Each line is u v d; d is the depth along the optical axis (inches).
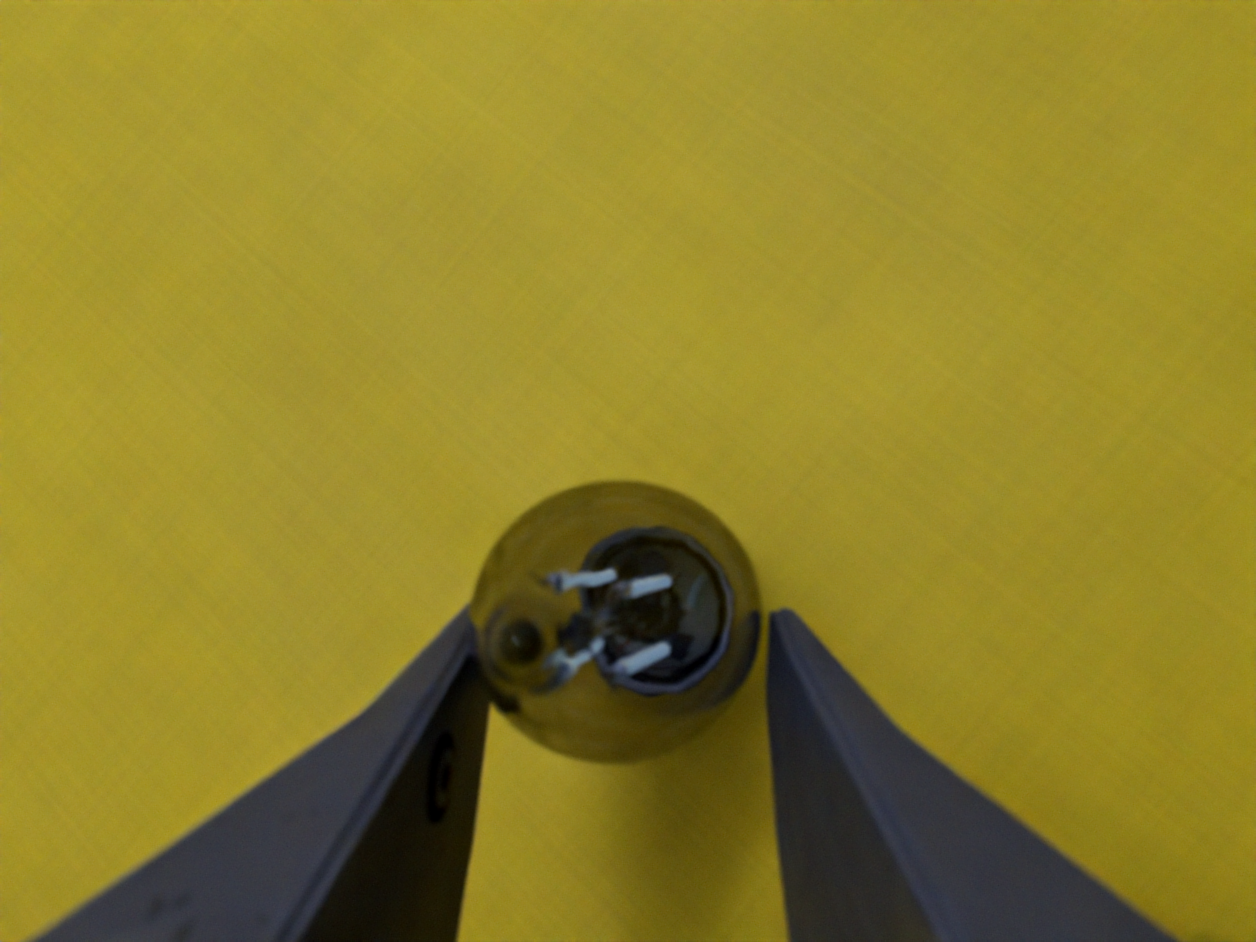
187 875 2.17
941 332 5.74
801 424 5.84
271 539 6.50
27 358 7.20
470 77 6.77
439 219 6.63
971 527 5.52
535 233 6.45
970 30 6.02
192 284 6.99
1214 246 5.49
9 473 7.06
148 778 6.40
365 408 6.51
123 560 6.73
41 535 6.91
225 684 6.39
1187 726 5.12
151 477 6.79
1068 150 5.76
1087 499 5.41
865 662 5.52
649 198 6.31
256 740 6.28
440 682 3.22
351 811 2.42
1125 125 5.71
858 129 6.07
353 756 2.69
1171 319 5.47
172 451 6.79
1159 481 5.35
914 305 5.81
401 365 6.51
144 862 2.22
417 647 6.14
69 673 6.67
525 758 5.87
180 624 6.54
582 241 6.37
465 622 3.73
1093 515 5.39
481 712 3.83
